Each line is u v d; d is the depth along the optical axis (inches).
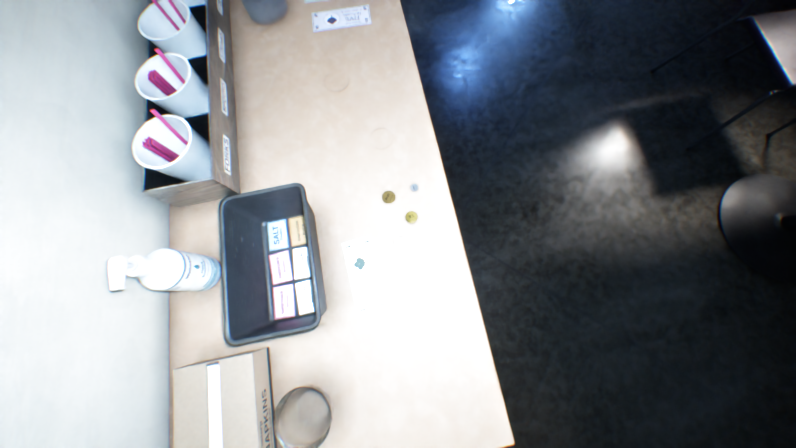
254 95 29.72
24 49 17.88
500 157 65.40
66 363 16.81
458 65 71.96
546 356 54.87
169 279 20.19
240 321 20.76
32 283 16.02
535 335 55.85
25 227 16.21
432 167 27.12
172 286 20.70
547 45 72.68
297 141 28.24
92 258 19.41
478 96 69.56
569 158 64.84
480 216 62.11
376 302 24.19
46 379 15.77
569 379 53.77
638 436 51.15
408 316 23.86
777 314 55.44
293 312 23.95
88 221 19.64
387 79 29.72
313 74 30.15
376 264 24.99
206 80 28.85
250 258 23.48
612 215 61.30
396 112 28.72
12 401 14.29
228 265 20.90
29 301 15.73
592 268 58.68
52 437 15.51
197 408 20.30
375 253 25.23
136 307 21.81
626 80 69.46
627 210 61.47
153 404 21.55
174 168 22.57
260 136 28.50
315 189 26.92
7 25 17.23
